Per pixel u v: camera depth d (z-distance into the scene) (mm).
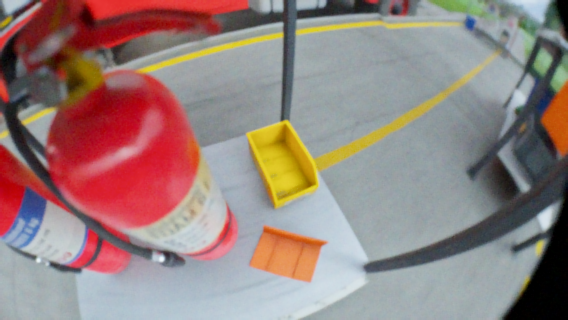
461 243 106
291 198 461
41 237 176
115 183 115
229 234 354
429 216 507
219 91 1156
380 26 1744
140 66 1490
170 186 151
